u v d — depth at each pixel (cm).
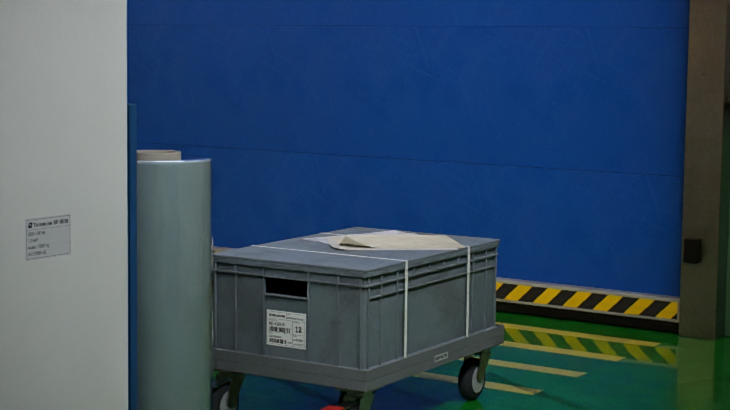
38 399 218.6
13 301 213.2
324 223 512.6
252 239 530.4
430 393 362.8
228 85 531.7
